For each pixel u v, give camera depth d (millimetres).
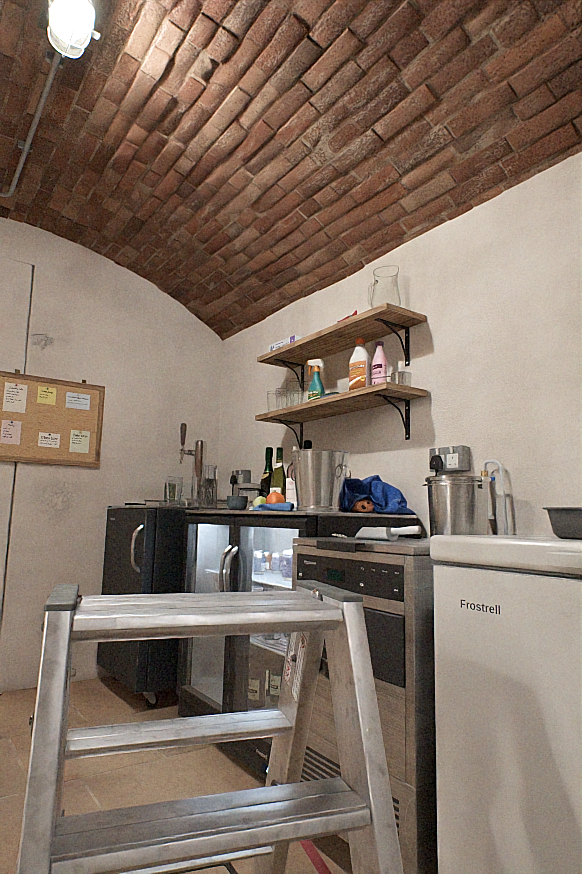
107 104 2103
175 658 2579
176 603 805
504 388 1859
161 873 936
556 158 1771
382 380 2200
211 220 2666
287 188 2322
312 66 1802
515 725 1012
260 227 2594
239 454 3303
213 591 2210
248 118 2062
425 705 1261
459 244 2078
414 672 1252
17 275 2957
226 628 749
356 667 754
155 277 3308
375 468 2332
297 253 2642
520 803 991
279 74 1850
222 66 1878
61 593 751
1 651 2743
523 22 1512
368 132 1953
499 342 1893
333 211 2338
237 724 945
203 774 1912
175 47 1829
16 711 2475
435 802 1249
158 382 3349
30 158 2465
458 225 2091
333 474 1905
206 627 740
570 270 1710
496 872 1017
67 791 1780
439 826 1127
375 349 2404
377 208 2231
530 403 1776
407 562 1298
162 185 2518
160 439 3320
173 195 2576
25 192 2708
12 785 1812
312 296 2836
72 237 3091
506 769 1019
